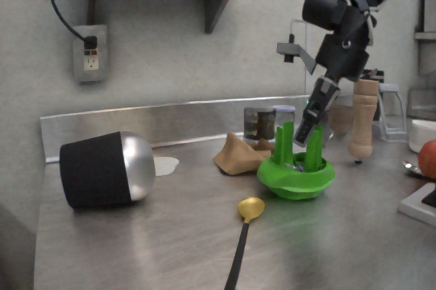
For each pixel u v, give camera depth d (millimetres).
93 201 385
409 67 1334
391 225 335
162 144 747
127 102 715
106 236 339
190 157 648
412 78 1374
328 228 346
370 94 518
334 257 287
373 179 493
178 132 764
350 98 1068
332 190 457
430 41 1299
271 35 866
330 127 865
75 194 369
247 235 342
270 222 370
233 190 472
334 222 359
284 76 925
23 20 551
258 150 615
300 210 397
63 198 439
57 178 523
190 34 747
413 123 637
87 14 570
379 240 306
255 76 873
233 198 443
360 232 329
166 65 739
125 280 263
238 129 849
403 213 361
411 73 1358
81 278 260
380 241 304
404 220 342
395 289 224
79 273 267
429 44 1308
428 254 264
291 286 250
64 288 243
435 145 453
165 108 732
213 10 706
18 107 594
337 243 312
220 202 431
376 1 334
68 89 641
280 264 284
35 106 612
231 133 589
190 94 789
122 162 377
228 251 311
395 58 1242
